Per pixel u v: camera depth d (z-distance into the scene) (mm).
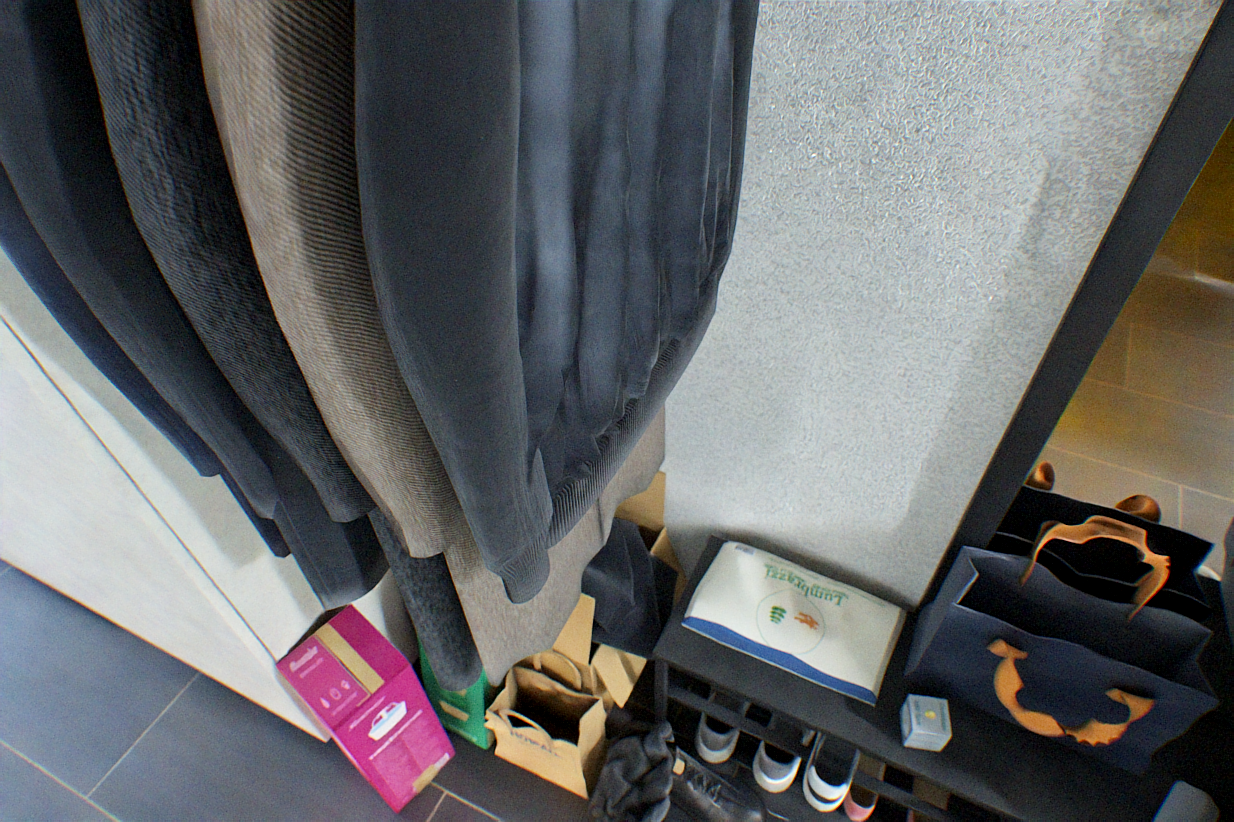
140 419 870
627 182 547
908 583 1308
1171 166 701
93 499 956
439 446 529
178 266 496
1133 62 680
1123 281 788
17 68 460
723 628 1264
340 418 550
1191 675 1015
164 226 473
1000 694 1039
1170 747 1152
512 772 1486
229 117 399
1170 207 724
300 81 396
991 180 801
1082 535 1037
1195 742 1156
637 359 723
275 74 388
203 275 507
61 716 1585
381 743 1274
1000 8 697
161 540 951
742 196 946
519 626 924
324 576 882
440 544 708
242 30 376
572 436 650
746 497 1350
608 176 541
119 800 1471
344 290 480
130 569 1154
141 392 722
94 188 518
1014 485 1032
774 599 1297
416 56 354
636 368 730
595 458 672
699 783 1403
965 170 806
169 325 600
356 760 1241
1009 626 1044
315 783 1482
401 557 825
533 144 460
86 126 497
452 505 693
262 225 428
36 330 740
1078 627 1148
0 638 1709
